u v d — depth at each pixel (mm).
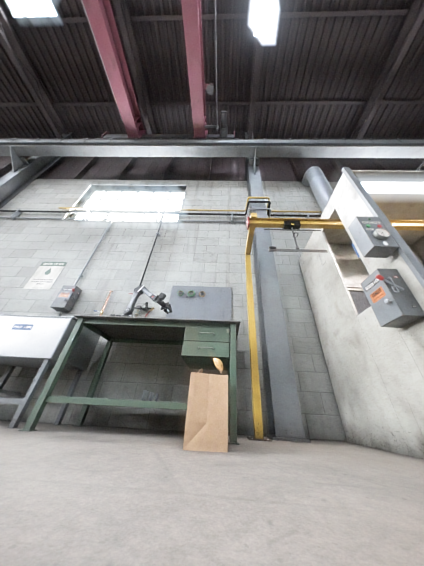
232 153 4426
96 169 5553
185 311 2690
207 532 328
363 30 4306
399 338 1319
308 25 4261
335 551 299
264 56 4685
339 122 5626
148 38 4541
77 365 2059
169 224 3837
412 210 2320
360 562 279
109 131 6084
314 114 5515
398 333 1328
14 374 2264
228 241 3528
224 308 2708
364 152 4286
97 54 4785
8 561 246
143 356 2362
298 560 276
